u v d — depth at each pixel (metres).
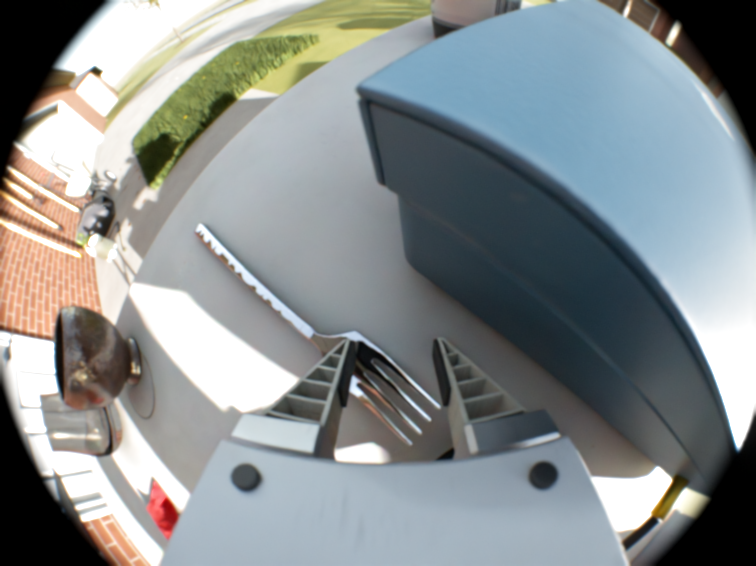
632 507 0.058
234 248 0.144
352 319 0.123
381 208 0.136
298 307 0.128
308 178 0.148
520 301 0.058
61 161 1.179
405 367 0.114
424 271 0.102
